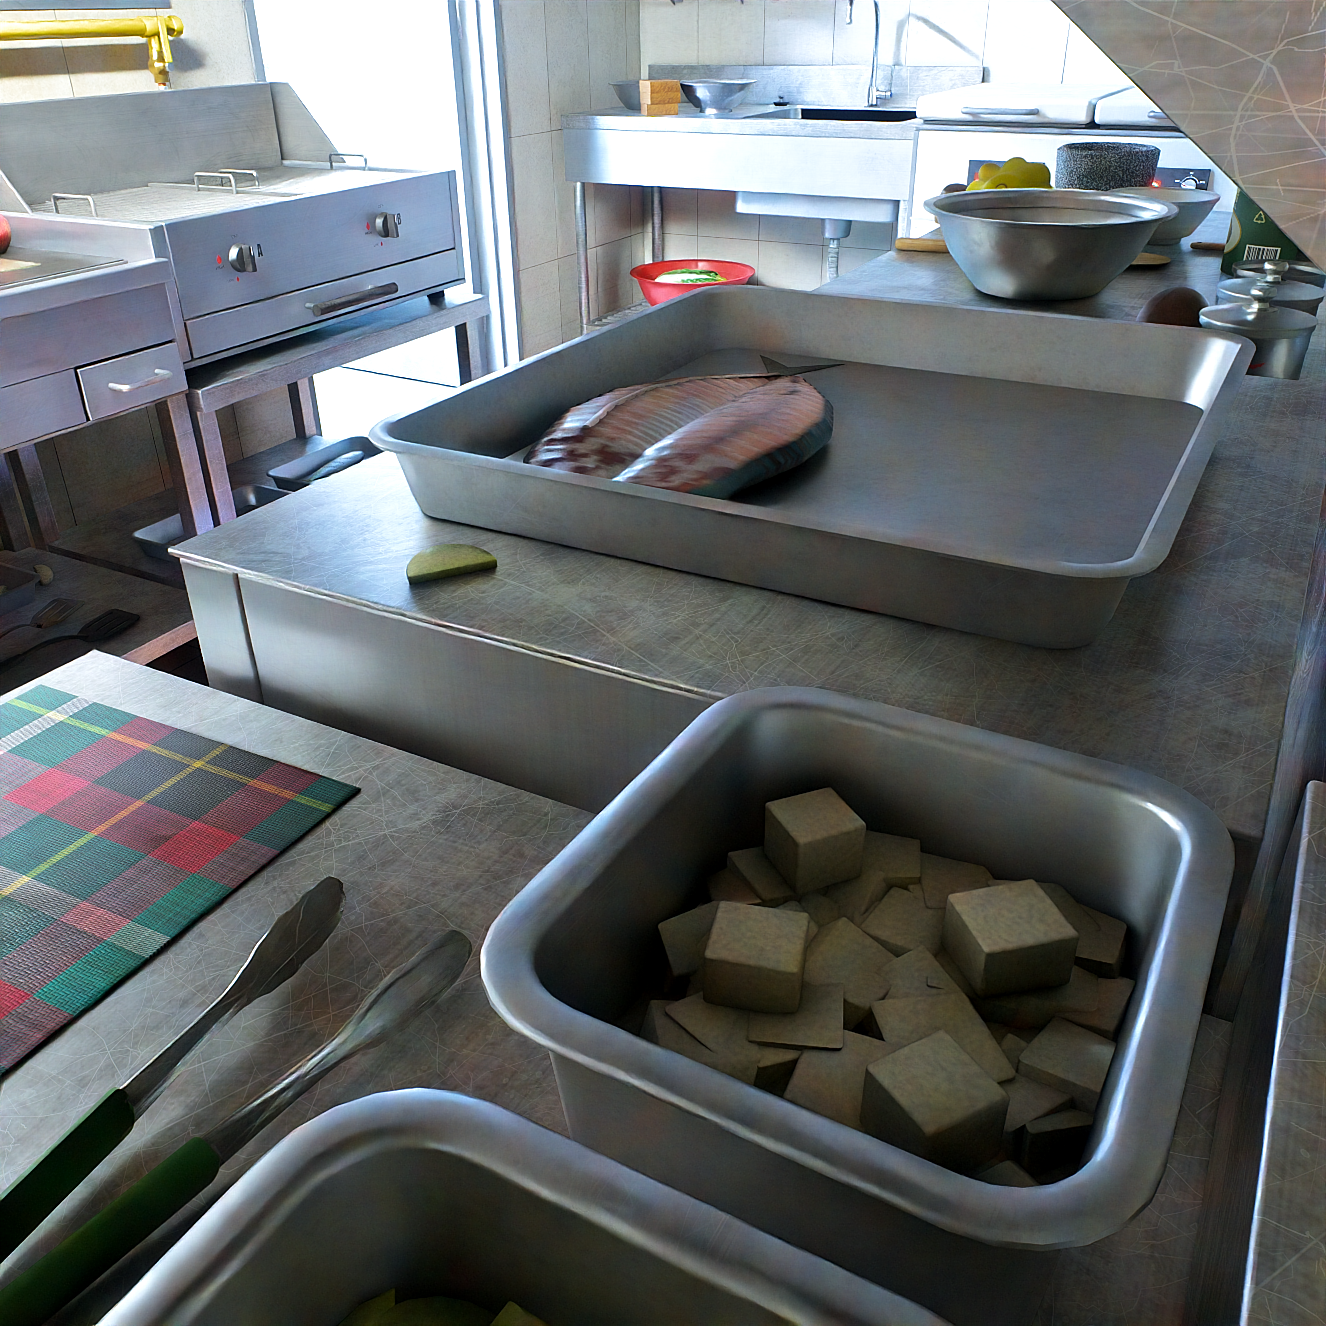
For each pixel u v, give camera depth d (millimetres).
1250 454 681
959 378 822
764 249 4294
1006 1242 221
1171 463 665
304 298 2201
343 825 501
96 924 447
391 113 3749
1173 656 474
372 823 502
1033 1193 228
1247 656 473
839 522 486
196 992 417
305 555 576
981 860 378
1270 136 217
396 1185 247
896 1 3725
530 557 570
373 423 3770
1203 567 547
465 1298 260
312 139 2628
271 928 407
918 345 840
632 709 483
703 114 3716
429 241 2469
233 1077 383
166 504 2626
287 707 598
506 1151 239
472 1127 244
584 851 323
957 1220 224
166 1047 370
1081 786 352
